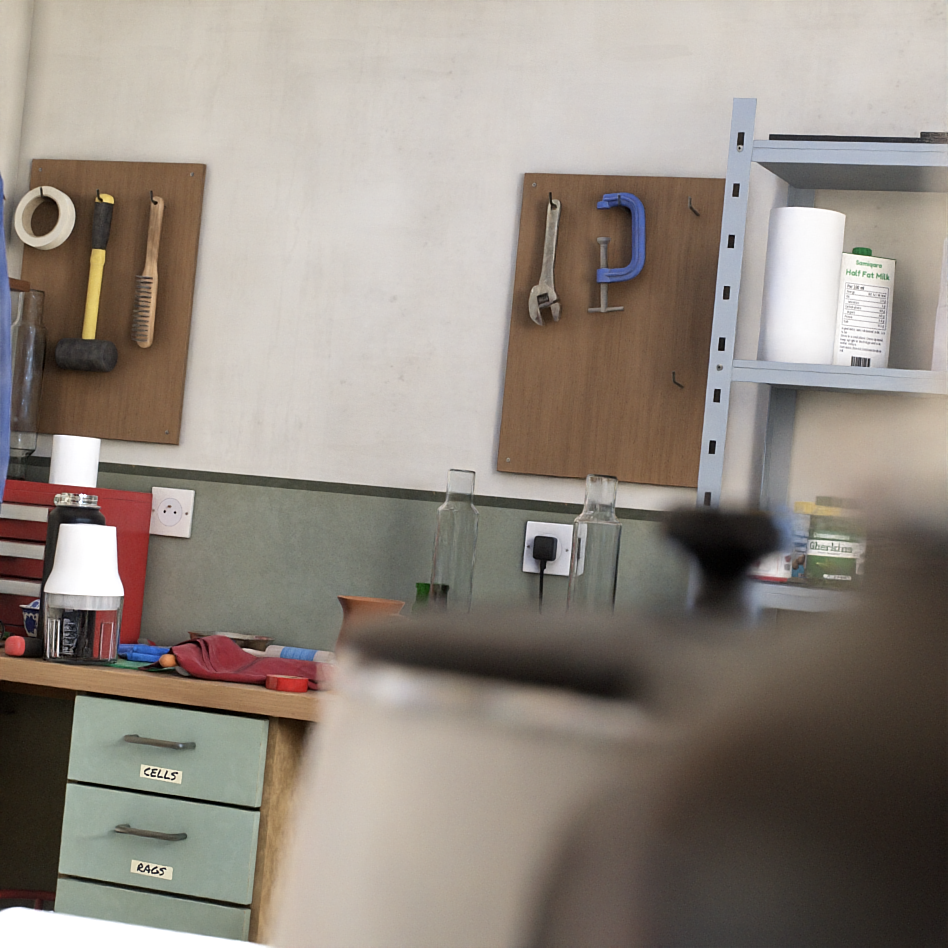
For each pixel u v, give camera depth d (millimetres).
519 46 3944
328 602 4020
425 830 322
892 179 3559
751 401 3749
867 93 3705
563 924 248
